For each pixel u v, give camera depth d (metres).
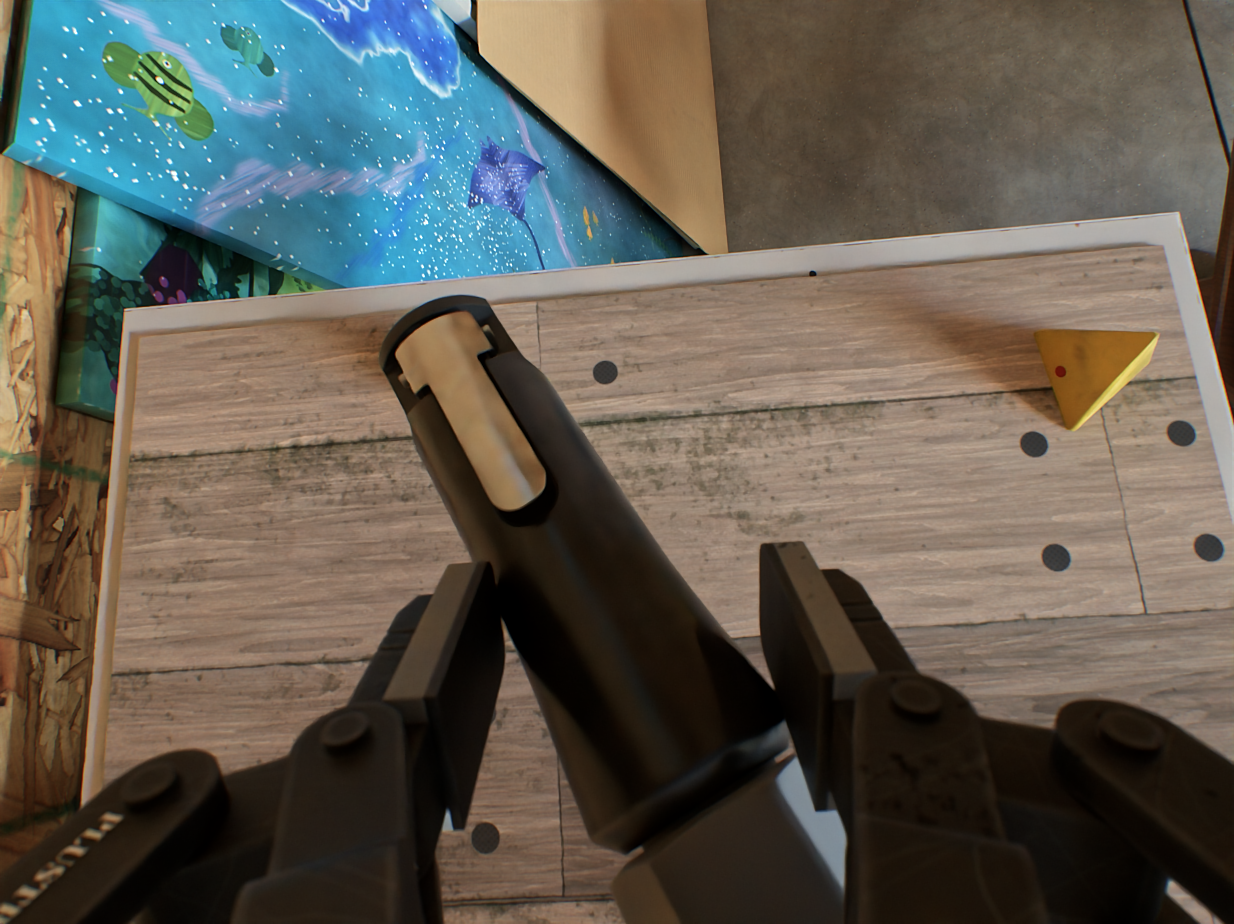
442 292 0.374
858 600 0.100
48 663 0.385
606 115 0.916
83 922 0.057
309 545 0.348
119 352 0.429
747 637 0.324
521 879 0.310
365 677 0.092
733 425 0.345
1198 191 1.171
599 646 0.104
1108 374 0.309
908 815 0.059
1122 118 1.208
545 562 0.112
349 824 0.063
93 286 0.415
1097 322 0.343
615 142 0.925
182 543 0.353
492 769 0.320
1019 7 1.267
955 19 1.271
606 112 0.917
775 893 0.086
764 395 0.347
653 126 1.033
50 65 0.392
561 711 0.105
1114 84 1.222
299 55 0.547
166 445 0.365
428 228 0.645
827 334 0.351
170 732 0.334
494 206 0.742
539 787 0.317
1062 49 1.243
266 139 0.508
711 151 1.217
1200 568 0.316
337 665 0.335
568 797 0.316
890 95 1.249
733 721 0.097
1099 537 0.322
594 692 0.102
